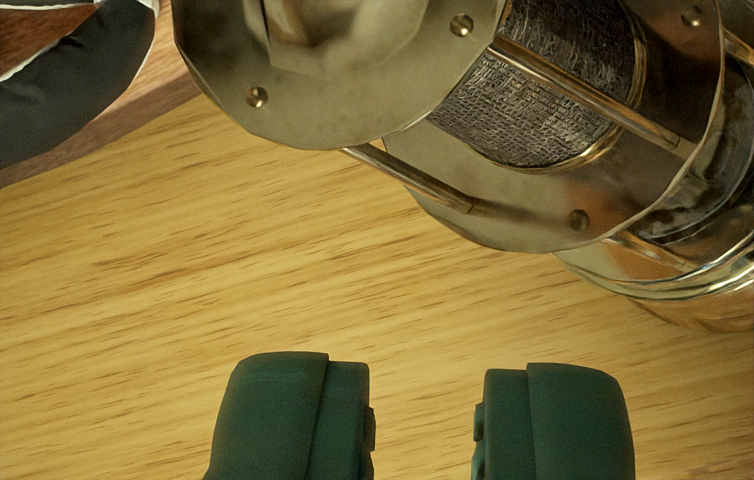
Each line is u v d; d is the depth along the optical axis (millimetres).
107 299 602
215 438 161
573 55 385
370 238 568
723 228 459
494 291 549
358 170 572
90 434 598
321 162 578
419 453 552
